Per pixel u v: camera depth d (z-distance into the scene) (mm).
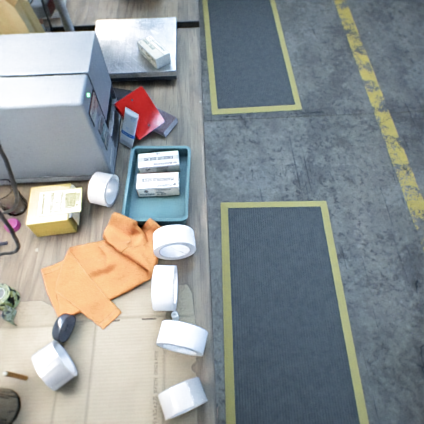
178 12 1532
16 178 1083
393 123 2377
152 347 869
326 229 1997
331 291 1824
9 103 847
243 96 2507
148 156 1101
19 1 983
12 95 859
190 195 1083
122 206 1067
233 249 1945
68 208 977
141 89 1135
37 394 823
